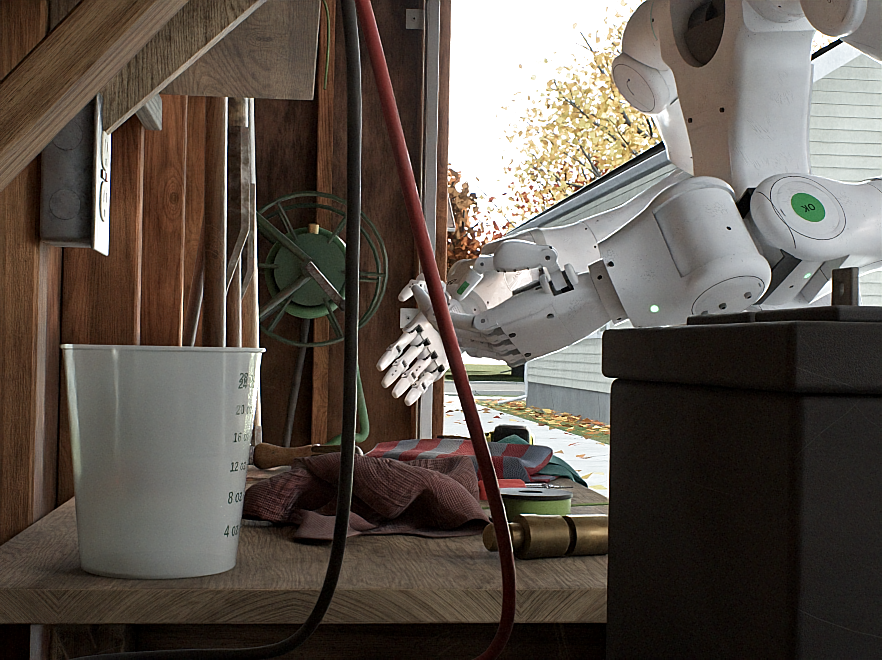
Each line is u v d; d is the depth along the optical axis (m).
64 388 1.560
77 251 1.564
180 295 2.179
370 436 3.415
